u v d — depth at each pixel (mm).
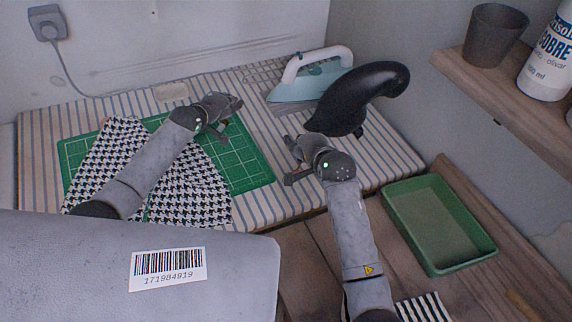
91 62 1133
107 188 718
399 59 1066
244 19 1232
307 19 1325
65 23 1027
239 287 174
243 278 177
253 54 1337
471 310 806
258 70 1298
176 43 1197
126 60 1171
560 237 766
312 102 1179
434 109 994
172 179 951
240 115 1148
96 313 165
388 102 1166
